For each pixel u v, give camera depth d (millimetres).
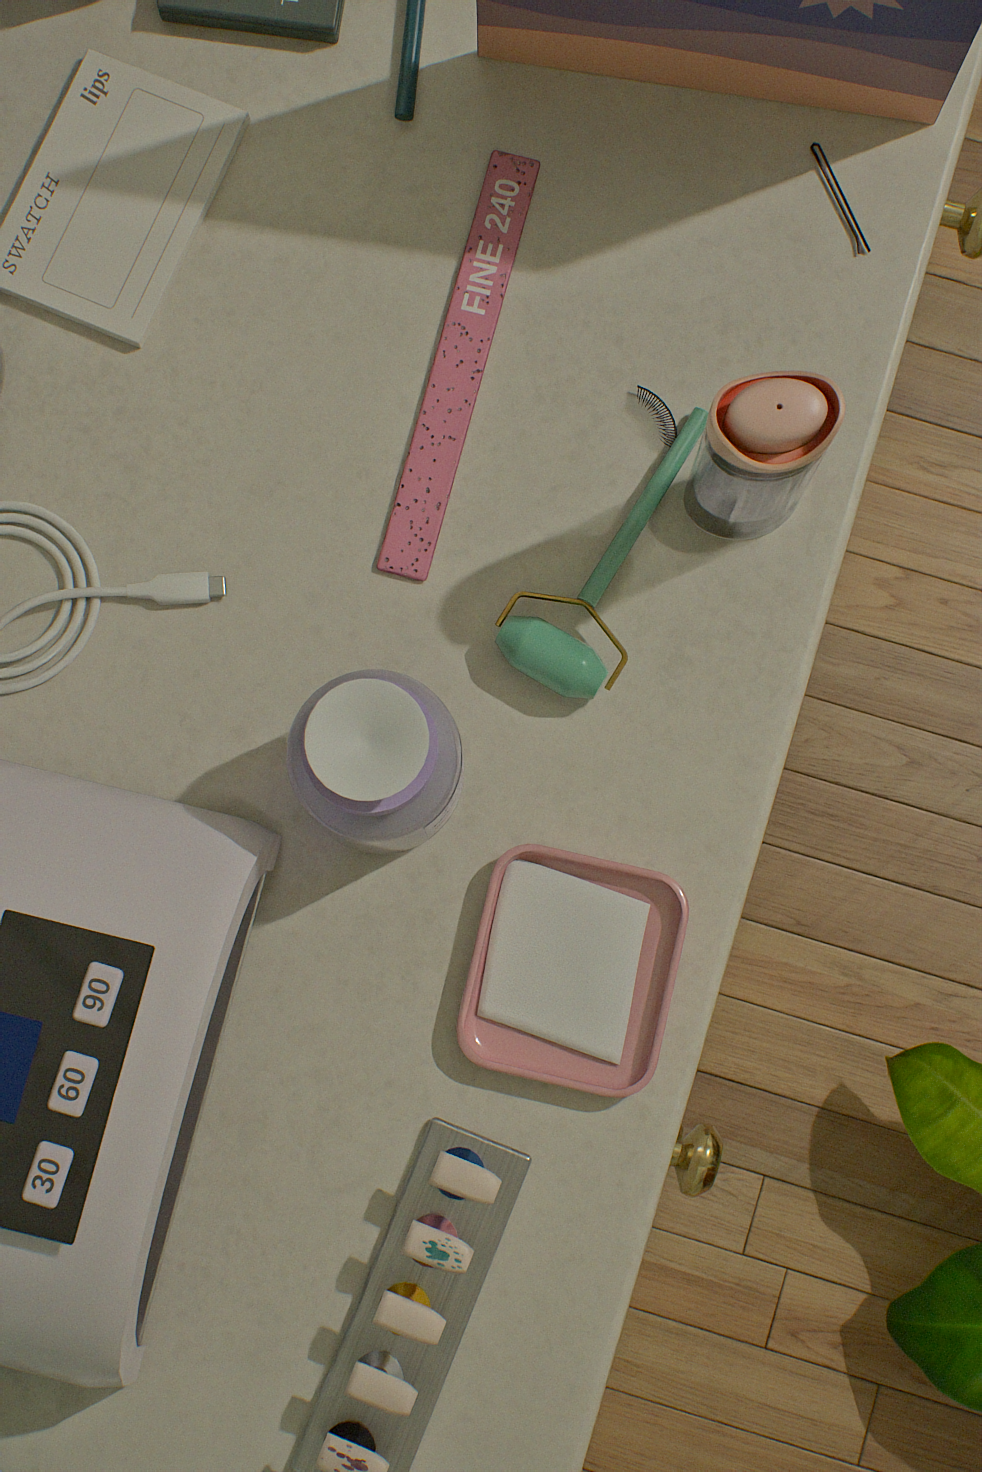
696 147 846
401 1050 786
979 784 1561
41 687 808
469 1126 782
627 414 827
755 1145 1517
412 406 827
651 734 807
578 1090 784
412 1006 789
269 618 813
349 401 827
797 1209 1510
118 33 852
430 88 849
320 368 830
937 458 1603
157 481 822
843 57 805
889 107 839
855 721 1568
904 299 836
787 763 1563
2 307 833
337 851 798
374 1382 738
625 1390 1488
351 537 818
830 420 724
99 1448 762
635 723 807
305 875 797
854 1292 1500
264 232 839
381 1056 786
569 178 843
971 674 1575
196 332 832
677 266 838
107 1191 689
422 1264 765
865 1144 1517
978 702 1572
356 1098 783
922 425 1607
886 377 831
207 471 822
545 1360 768
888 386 831
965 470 1601
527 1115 783
